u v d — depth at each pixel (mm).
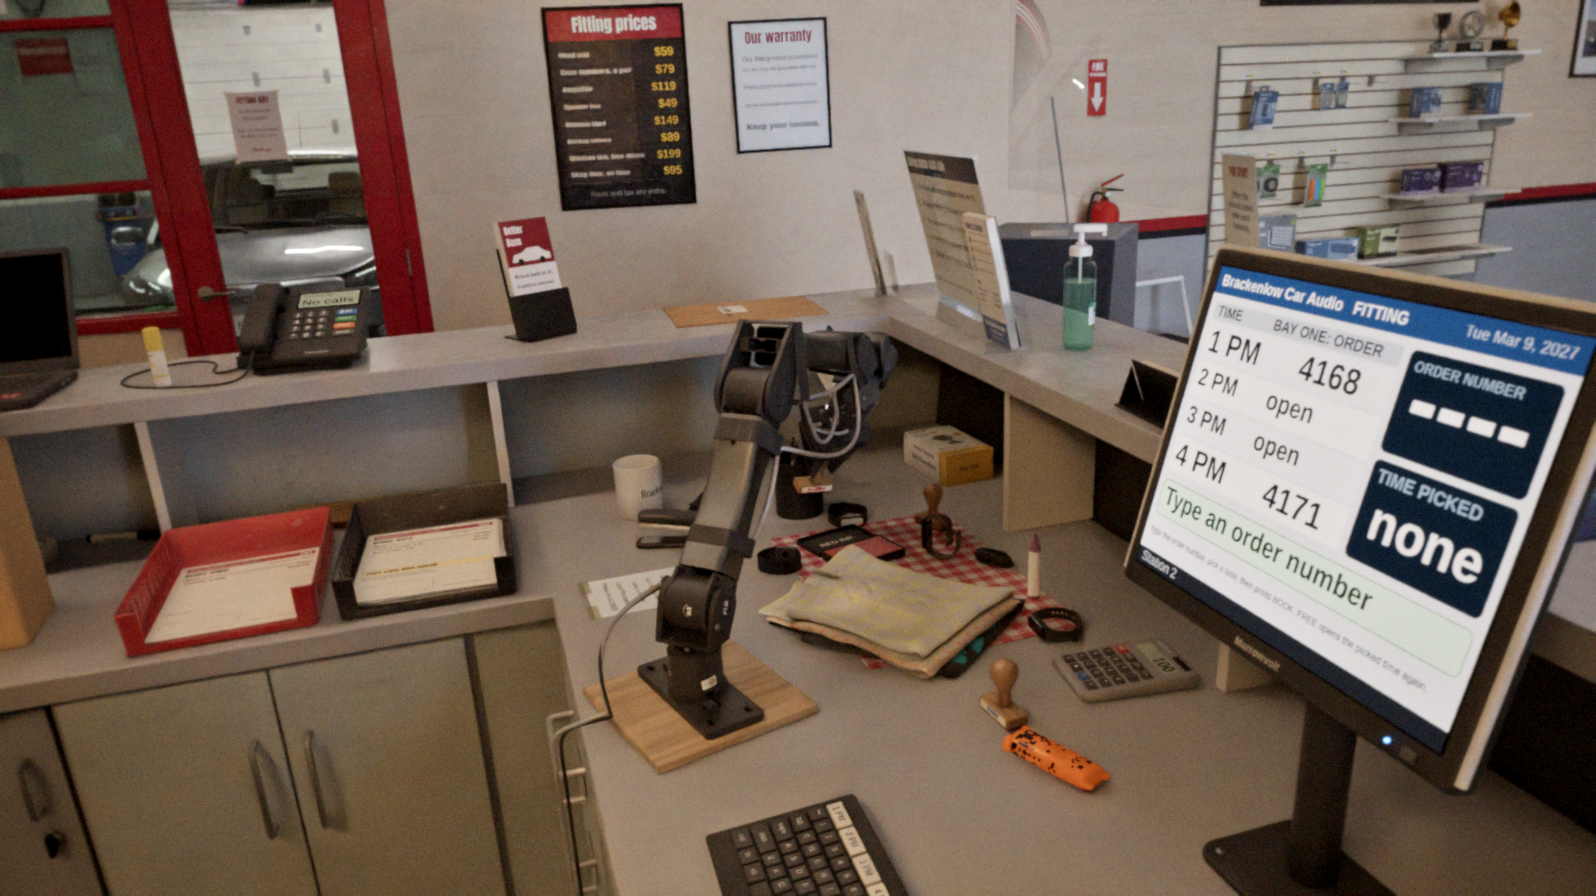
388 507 1855
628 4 4514
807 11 4665
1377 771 1099
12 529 1527
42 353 1876
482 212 4680
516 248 1978
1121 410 1387
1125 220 5275
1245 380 900
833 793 1111
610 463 2180
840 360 1467
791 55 4699
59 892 1533
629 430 2172
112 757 1477
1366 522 770
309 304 1931
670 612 1245
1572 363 643
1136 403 1400
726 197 4845
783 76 4720
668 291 4927
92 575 1756
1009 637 1409
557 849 1750
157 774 1502
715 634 1234
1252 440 885
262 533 1804
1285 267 873
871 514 1851
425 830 1649
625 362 1936
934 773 1136
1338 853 925
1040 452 1720
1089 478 1763
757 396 1291
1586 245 6219
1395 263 5817
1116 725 1204
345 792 1593
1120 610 1468
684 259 4896
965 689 1293
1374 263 5478
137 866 1532
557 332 2014
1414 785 1074
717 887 985
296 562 1753
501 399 2078
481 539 1795
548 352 1893
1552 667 1032
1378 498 763
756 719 1222
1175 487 968
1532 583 654
